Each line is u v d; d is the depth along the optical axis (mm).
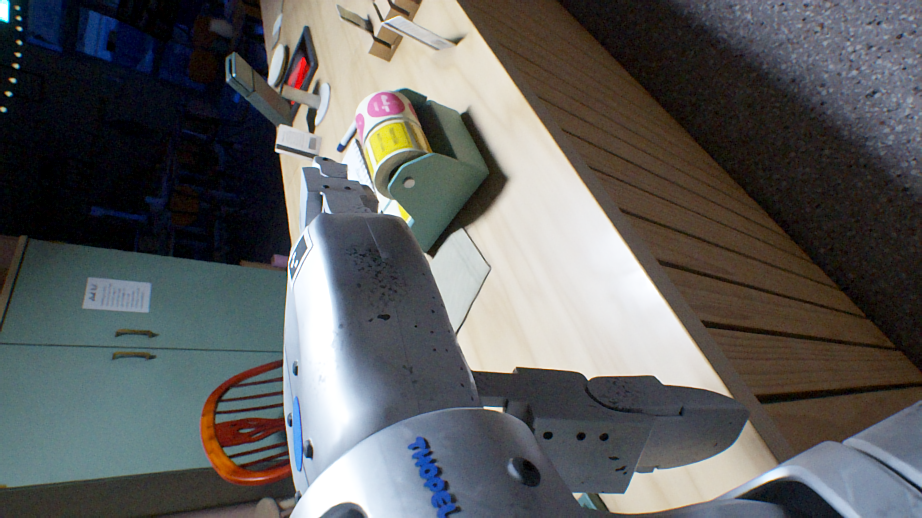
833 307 767
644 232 465
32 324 1528
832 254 1007
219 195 5163
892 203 941
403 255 129
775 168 1120
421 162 462
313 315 113
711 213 714
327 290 113
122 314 1709
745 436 284
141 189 8393
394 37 731
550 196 440
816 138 1062
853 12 1041
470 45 583
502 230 485
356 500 77
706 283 468
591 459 127
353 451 85
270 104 914
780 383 398
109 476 1382
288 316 141
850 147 1010
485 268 491
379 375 101
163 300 1830
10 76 6879
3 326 1480
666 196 622
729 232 693
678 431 136
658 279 356
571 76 821
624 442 126
